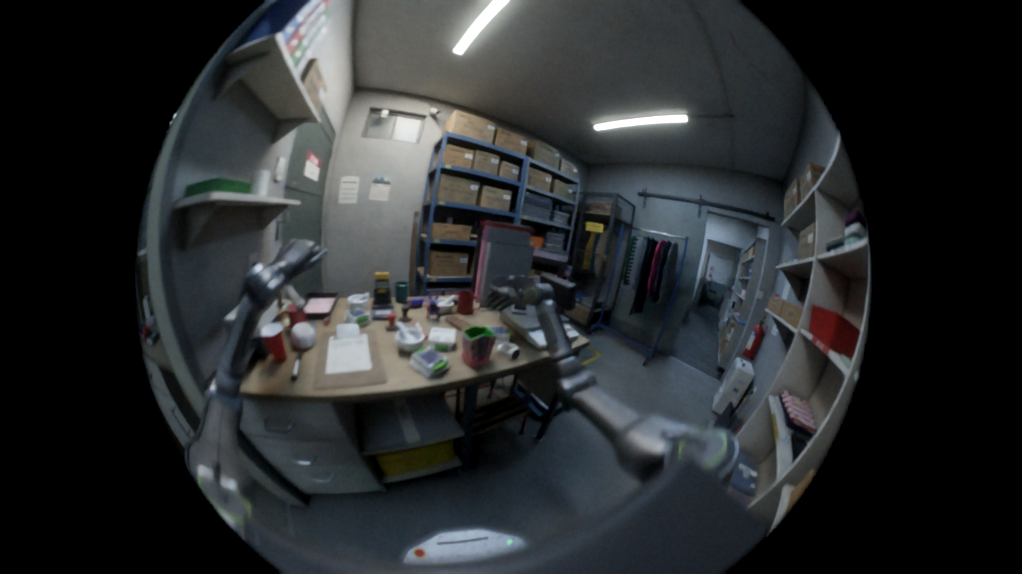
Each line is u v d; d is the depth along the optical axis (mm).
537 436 1125
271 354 373
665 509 53
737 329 1627
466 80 1445
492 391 1433
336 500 393
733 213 1474
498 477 819
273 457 239
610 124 1777
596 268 2887
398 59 993
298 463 276
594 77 1110
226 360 141
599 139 2297
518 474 849
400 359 600
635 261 2253
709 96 643
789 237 688
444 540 317
